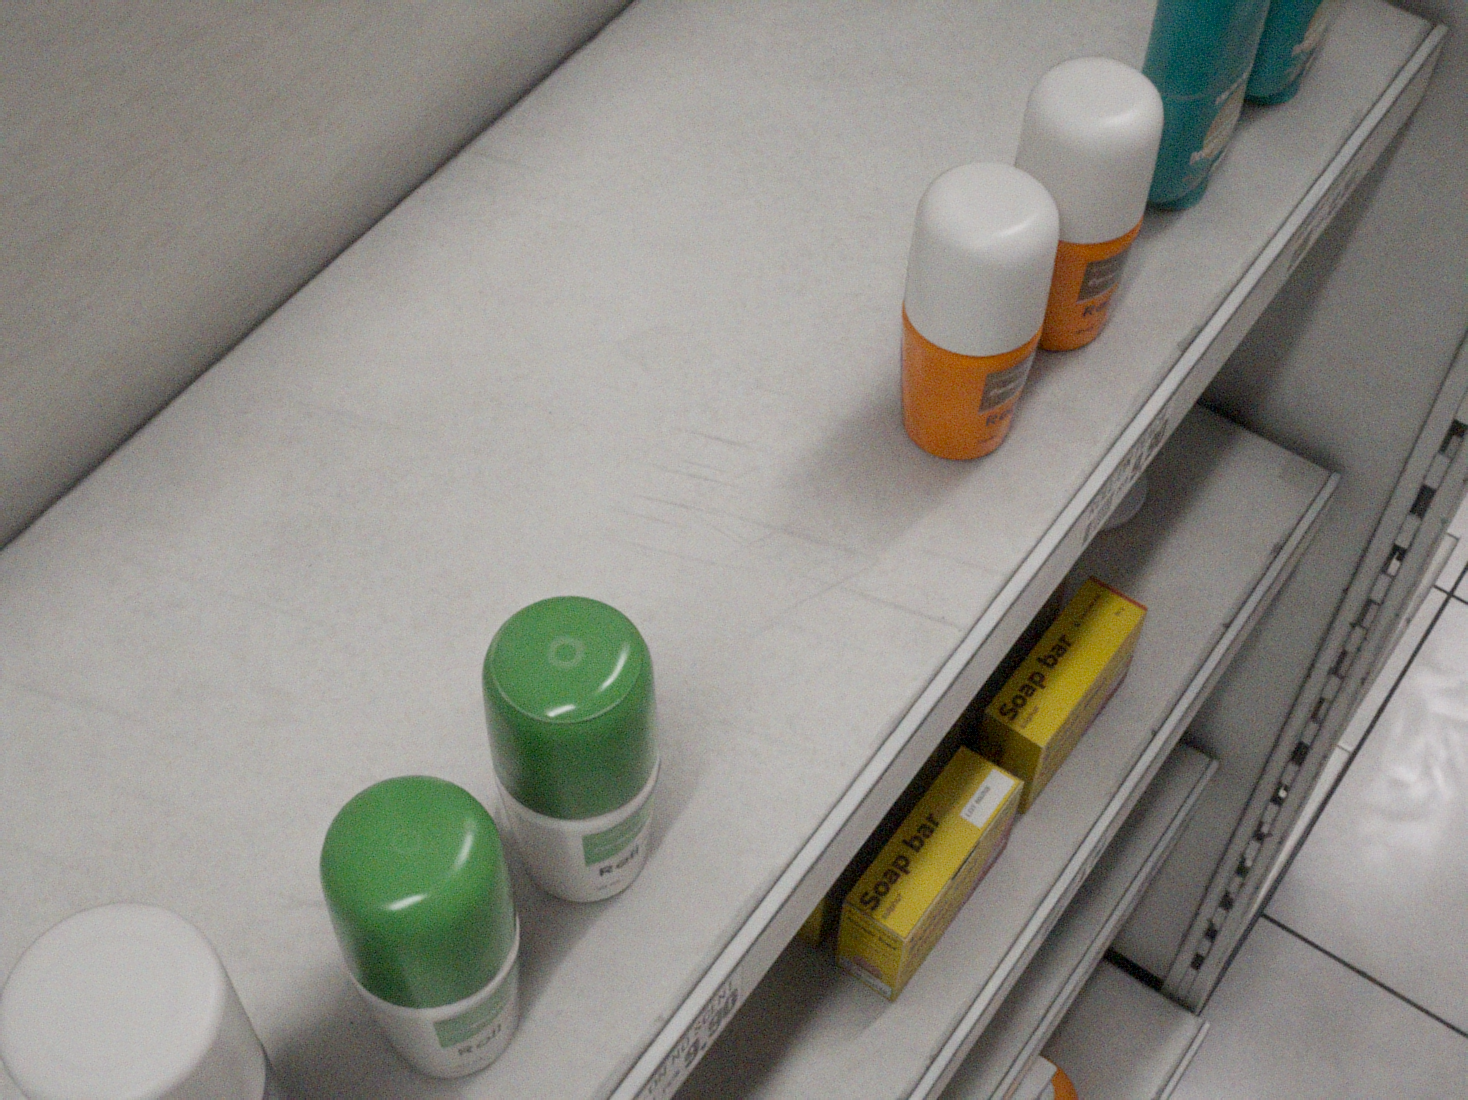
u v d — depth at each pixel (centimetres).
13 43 53.2
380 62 67.3
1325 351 96.2
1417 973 165.9
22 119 54.8
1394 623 106.0
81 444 63.9
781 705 59.9
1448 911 169.3
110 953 37.7
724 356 68.0
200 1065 36.8
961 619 61.9
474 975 47.6
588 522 63.8
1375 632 107.3
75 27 54.8
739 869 56.7
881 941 79.5
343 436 65.7
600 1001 54.3
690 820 57.6
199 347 66.7
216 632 61.1
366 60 66.6
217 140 62.2
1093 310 66.7
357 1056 53.2
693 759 58.8
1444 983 165.4
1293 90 75.9
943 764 89.8
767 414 66.5
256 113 63.2
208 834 57.0
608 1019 54.0
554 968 54.8
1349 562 105.4
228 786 58.0
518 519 63.8
